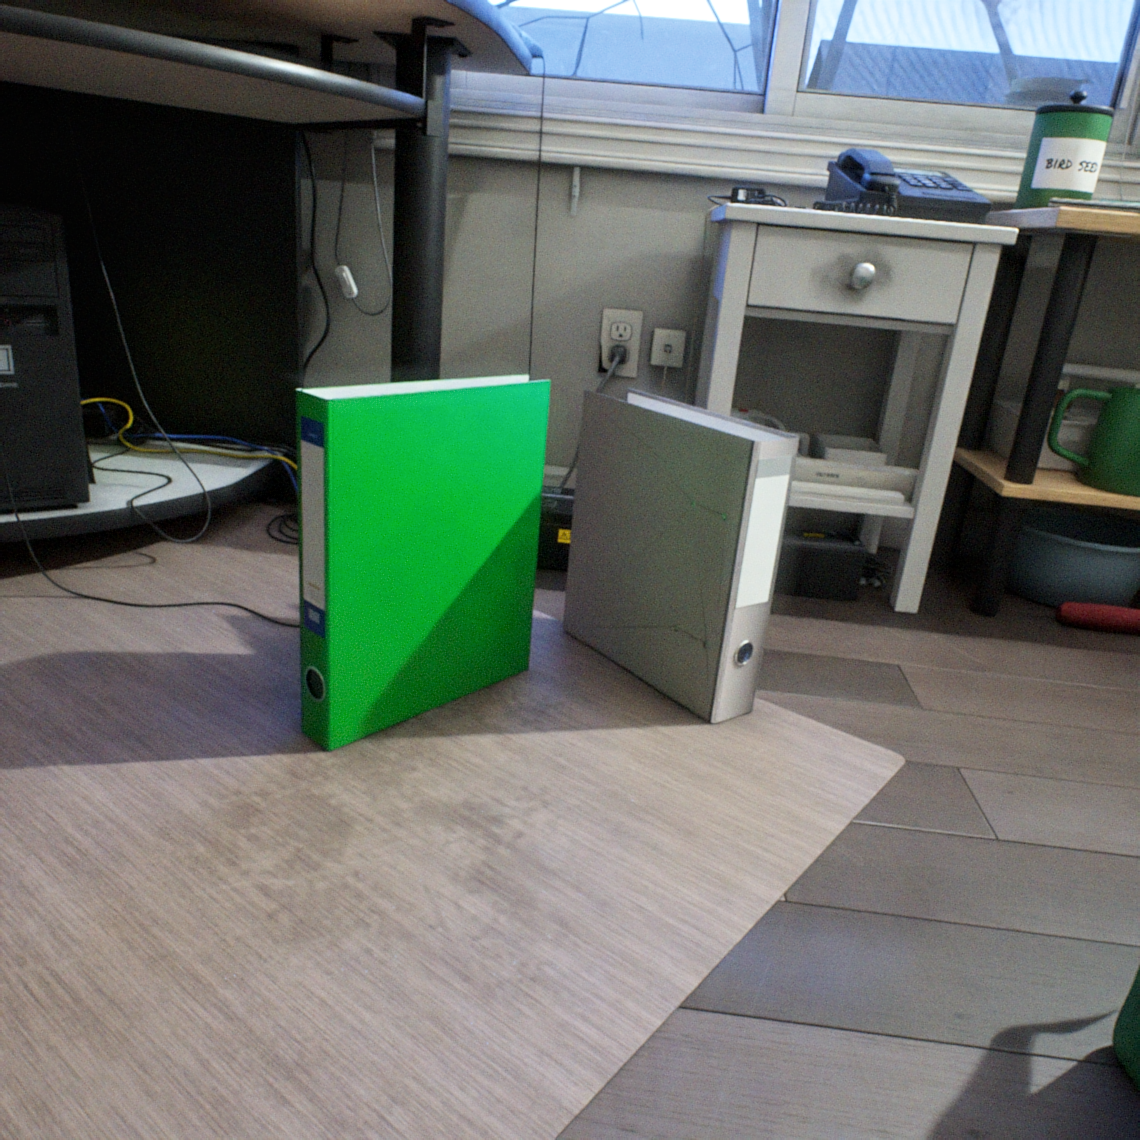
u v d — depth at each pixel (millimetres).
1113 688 1219
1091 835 893
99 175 1495
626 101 1608
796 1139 561
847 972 695
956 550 1636
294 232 1499
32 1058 566
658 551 1059
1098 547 1409
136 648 1084
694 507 1002
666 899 751
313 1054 585
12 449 1158
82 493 1220
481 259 1627
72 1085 552
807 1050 624
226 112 1296
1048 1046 645
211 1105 546
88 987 620
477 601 1012
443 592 968
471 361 1688
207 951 658
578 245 1605
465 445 931
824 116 1561
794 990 673
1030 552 1487
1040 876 826
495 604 1036
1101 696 1191
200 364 1586
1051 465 1460
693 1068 603
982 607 1422
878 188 1269
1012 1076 618
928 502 1353
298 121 1335
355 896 723
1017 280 1472
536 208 1568
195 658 1073
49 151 1489
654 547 1064
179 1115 539
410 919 705
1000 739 1059
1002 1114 590
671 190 1563
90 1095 547
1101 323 1574
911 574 1392
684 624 1041
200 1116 539
